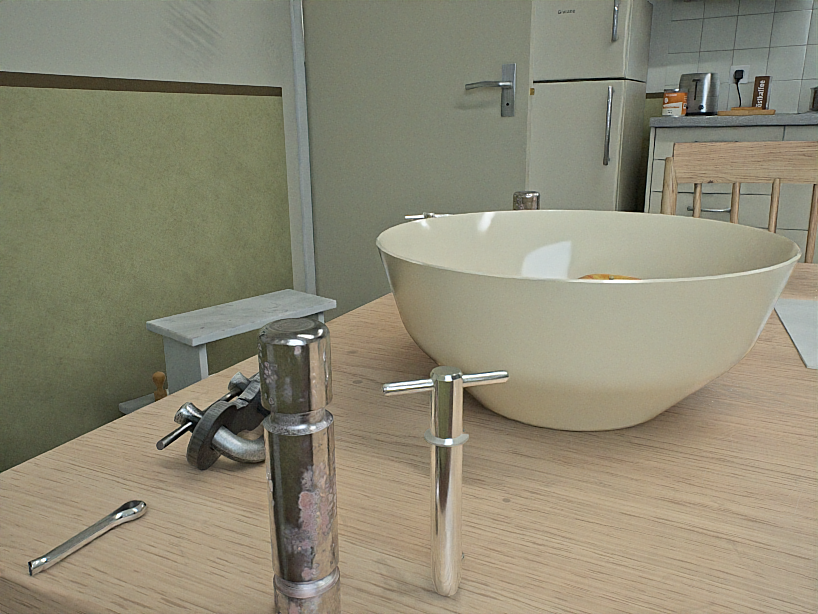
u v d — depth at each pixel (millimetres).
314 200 2492
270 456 244
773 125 2985
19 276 1560
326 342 238
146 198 1845
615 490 361
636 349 356
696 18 3512
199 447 367
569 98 3274
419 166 2287
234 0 2056
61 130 1612
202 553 314
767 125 2995
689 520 335
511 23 2055
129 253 1815
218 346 2151
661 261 543
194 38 1935
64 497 363
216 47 2011
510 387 394
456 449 266
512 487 365
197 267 2035
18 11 1500
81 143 1660
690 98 3267
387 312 691
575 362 363
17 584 302
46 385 1648
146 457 403
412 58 2210
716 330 362
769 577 295
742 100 3504
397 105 2269
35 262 1590
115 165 1749
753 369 528
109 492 366
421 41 2184
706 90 3233
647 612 274
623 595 284
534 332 360
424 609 277
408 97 2246
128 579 298
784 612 275
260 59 2182
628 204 3595
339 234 2482
